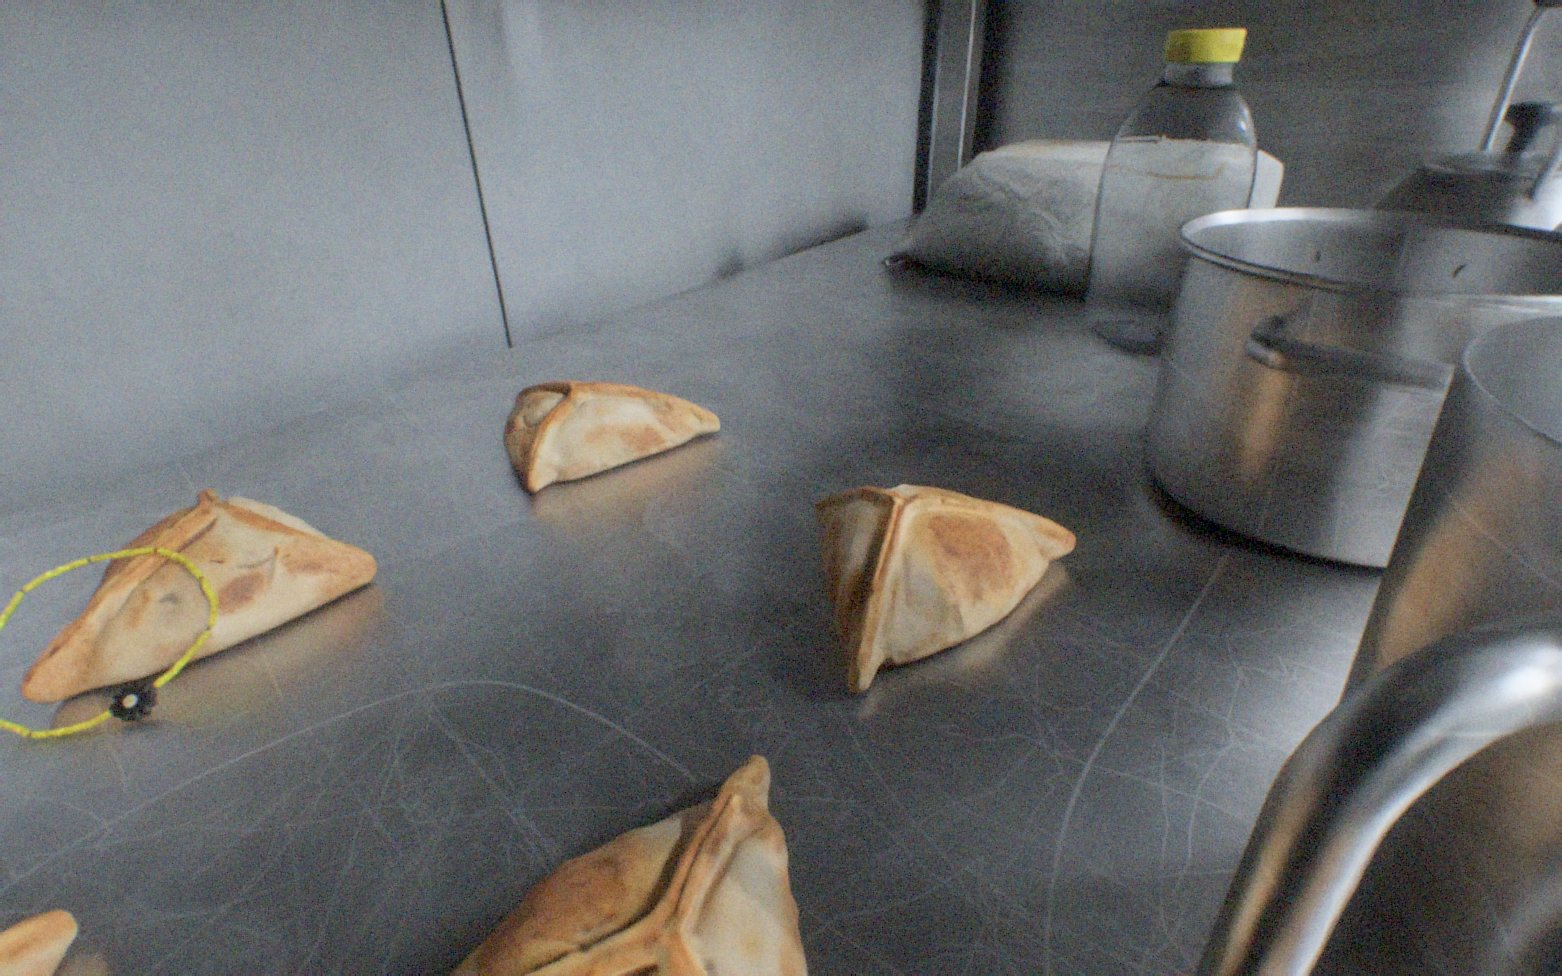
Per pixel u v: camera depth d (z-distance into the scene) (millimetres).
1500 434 101
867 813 207
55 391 378
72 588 303
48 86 347
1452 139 756
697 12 639
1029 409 440
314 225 451
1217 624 273
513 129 535
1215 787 213
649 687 250
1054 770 219
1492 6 705
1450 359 250
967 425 423
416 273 508
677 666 258
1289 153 834
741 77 702
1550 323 135
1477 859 109
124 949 178
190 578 262
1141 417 428
